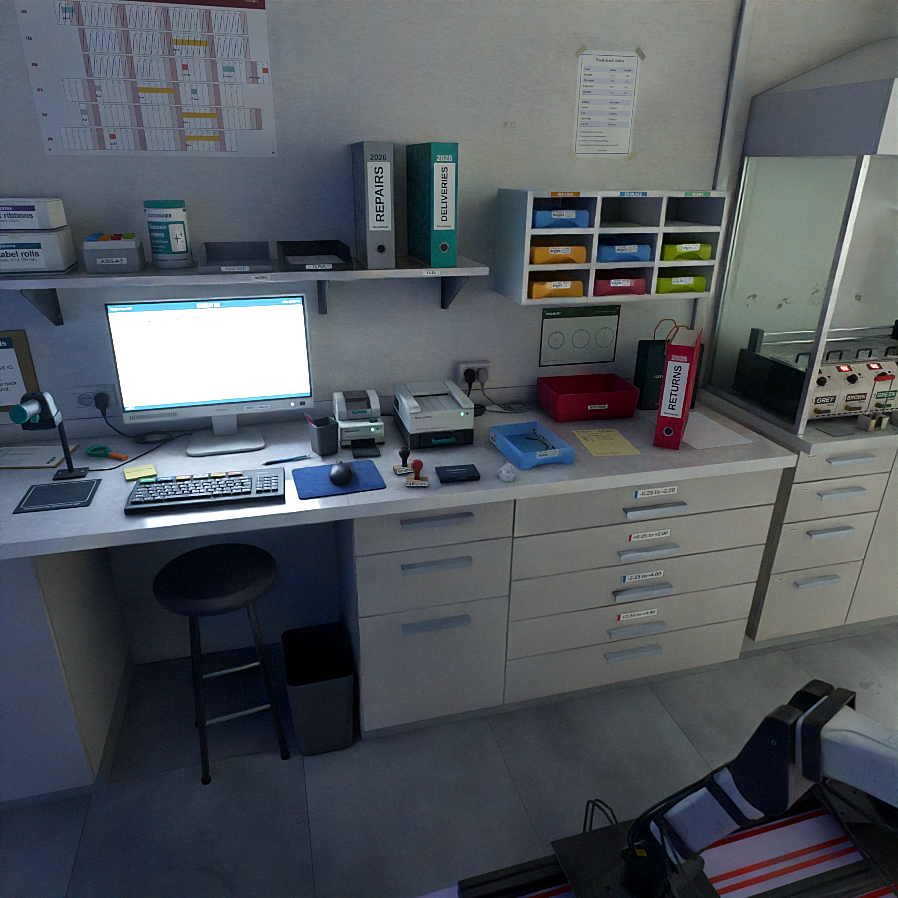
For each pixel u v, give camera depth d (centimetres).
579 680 218.3
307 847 179.1
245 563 189.5
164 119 180.7
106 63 172.7
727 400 245.6
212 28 175.6
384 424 219.5
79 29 168.6
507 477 179.0
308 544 240.5
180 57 176.2
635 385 237.7
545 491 180.7
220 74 180.0
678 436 199.9
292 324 196.0
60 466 186.8
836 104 188.7
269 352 196.2
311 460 192.2
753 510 208.8
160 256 178.6
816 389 218.7
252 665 214.3
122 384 187.0
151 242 178.3
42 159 177.4
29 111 172.7
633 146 216.9
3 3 163.1
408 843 180.5
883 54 198.0
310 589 250.6
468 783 198.2
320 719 200.7
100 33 170.0
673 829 83.1
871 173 241.8
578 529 194.4
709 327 251.0
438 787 196.8
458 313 223.6
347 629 226.7
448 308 221.5
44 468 185.5
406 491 174.4
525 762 205.4
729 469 194.4
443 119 199.0
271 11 177.7
